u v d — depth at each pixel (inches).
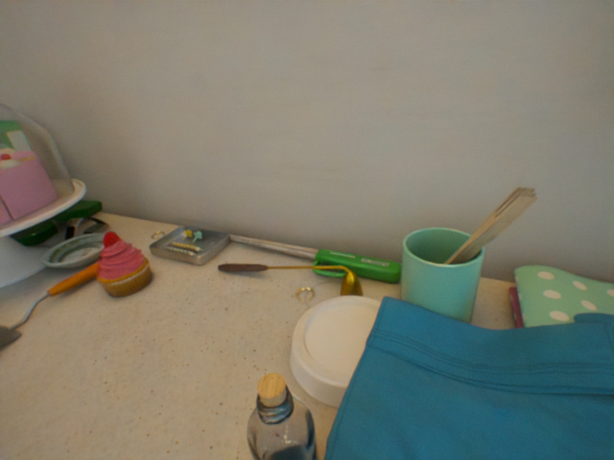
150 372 12.31
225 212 22.03
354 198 17.26
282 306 14.94
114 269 16.14
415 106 13.94
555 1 10.68
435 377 10.04
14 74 25.20
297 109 16.35
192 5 16.24
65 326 15.09
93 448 9.97
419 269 11.53
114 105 21.95
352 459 7.98
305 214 19.16
